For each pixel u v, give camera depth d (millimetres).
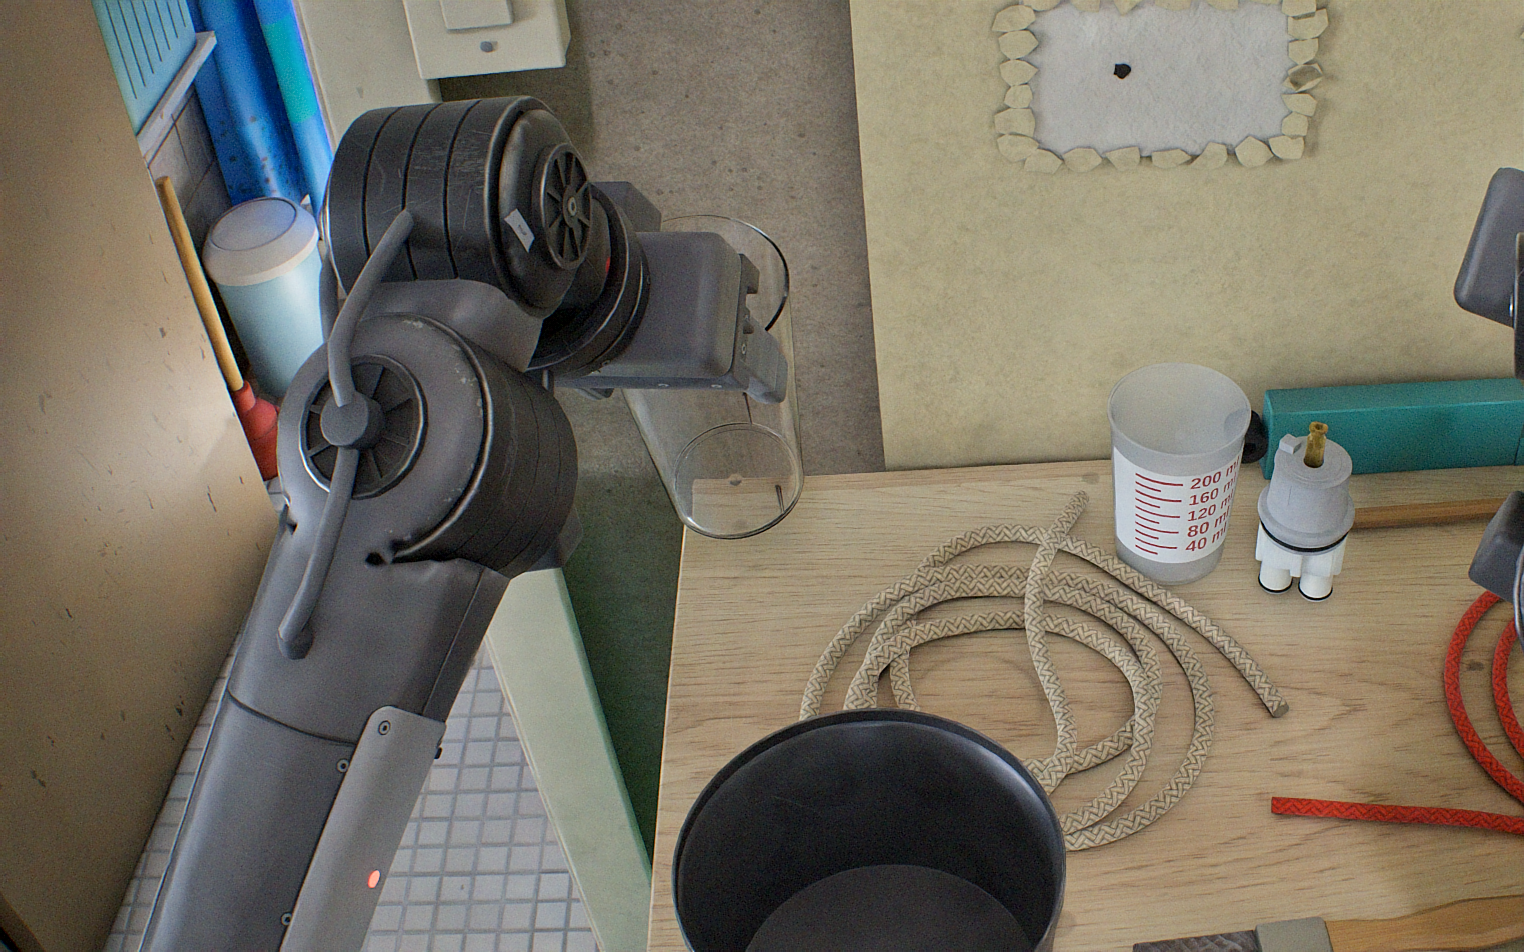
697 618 872
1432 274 905
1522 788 787
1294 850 770
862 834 743
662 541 1090
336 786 421
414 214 447
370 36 730
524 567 484
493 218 448
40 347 1523
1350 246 887
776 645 859
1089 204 854
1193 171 846
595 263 515
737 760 675
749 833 699
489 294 454
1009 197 846
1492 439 952
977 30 779
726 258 568
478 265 451
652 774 1258
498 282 455
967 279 879
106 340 1653
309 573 412
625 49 845
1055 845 656
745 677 843
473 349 439
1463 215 880
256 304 2196
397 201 447
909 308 888
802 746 695
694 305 559
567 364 534
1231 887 755
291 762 415
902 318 892
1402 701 837
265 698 419
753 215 925
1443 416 936
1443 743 817
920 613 877
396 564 428
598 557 1095
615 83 858
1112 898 750
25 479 1504
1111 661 855
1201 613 868
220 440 1929
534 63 734
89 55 1574
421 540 429
